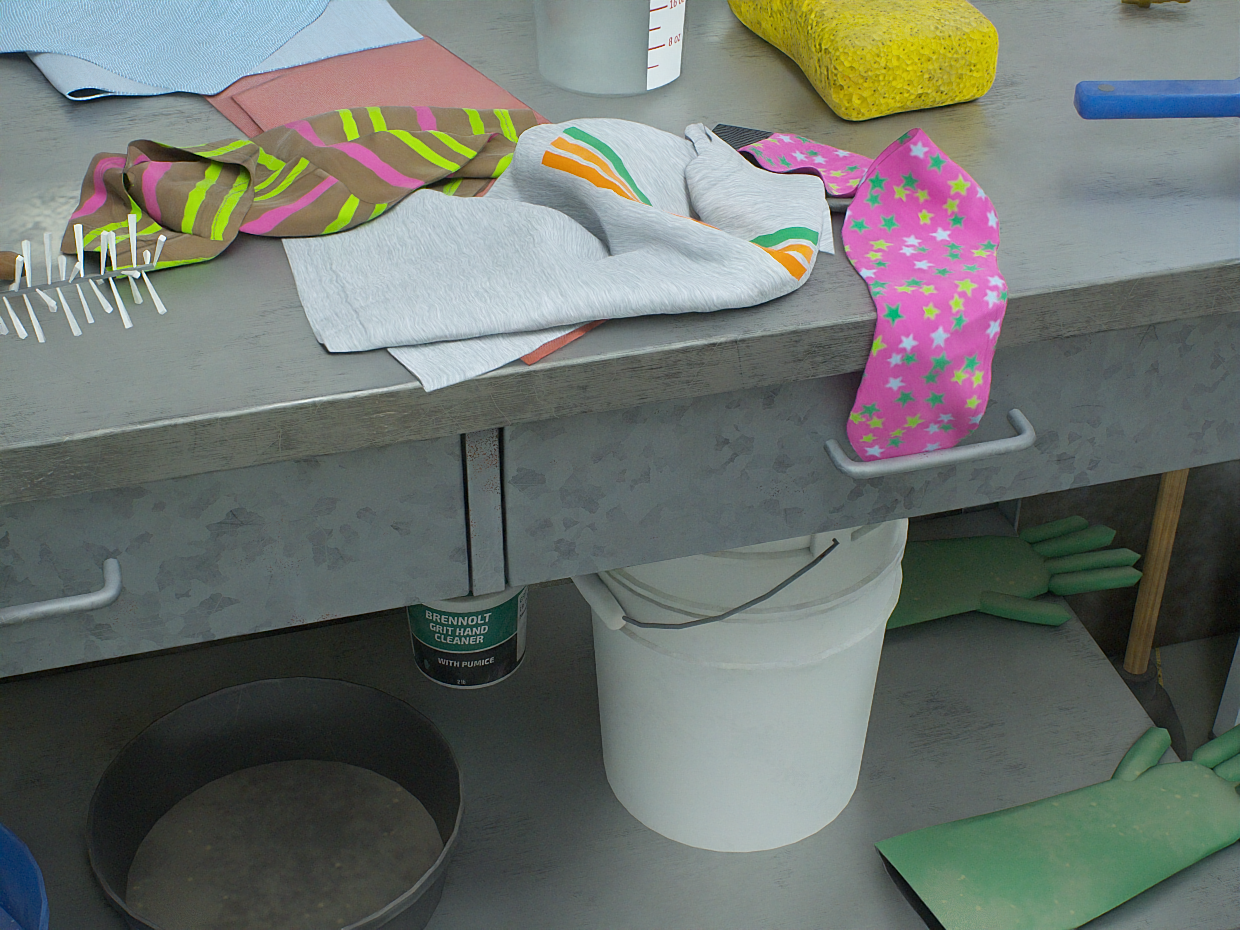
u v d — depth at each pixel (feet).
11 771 5.293
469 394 3.191
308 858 5.028
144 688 5.559
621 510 3.537
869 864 5.035
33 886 4.696
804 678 4.707
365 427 3.172
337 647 5.702
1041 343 3.584
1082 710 5.498
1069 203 3.641
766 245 3.352
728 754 4.839
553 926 4.867
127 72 4.038
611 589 4.727
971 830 5.055
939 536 6.130
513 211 3.407
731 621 4.548
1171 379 3.724
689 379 3.296
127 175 3.535
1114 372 3.674
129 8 4.296
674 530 3.598
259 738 5.264
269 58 4.125
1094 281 3.420
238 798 5.197
